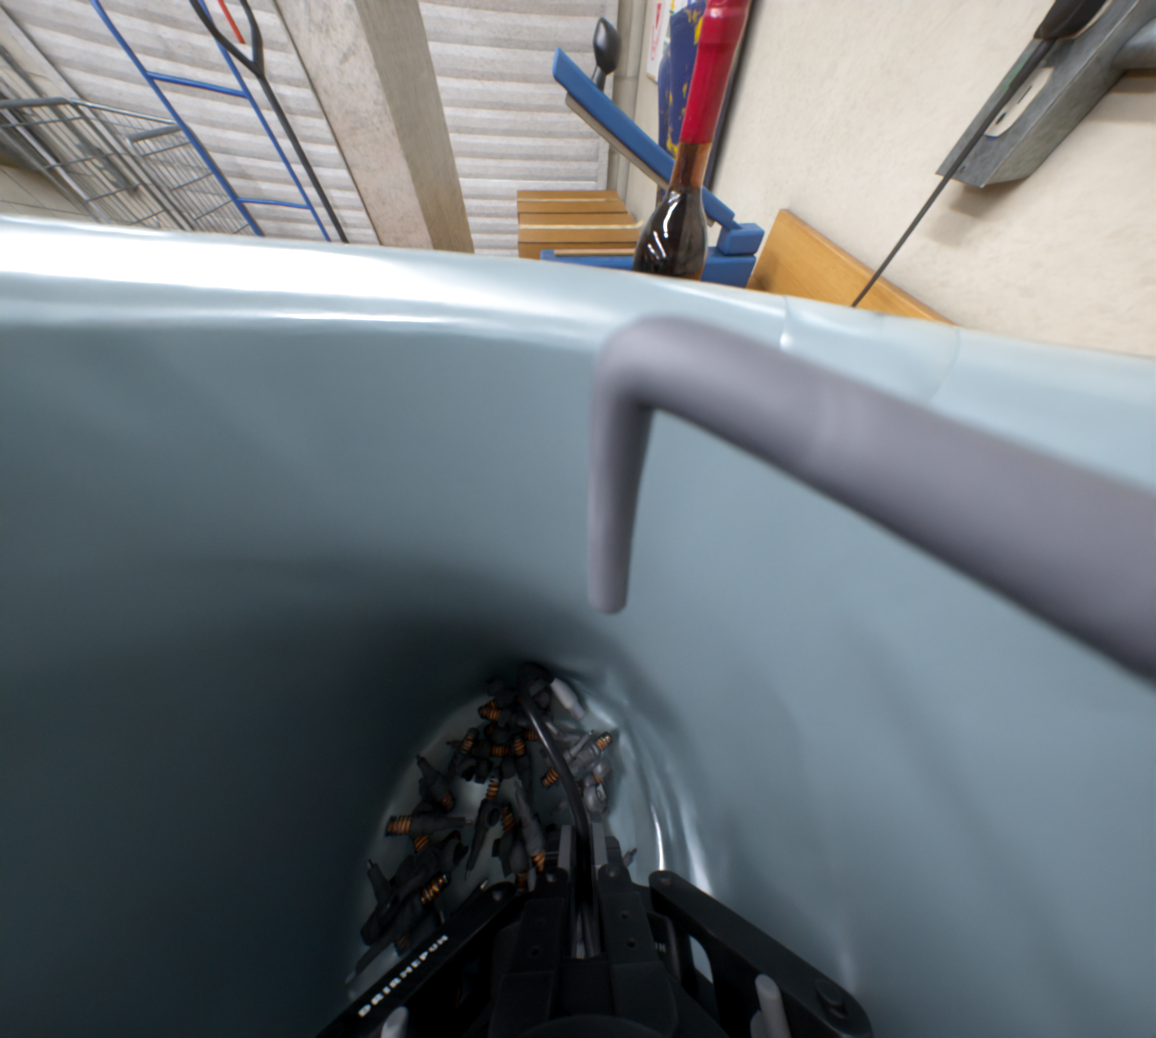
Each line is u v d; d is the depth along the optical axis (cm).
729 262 63.1
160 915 12.2
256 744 13.1
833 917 10.0
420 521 9.6
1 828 8.9
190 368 5.7
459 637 17.3
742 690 10.3
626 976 7.4
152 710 9.9
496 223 201.4
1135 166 30.9
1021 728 5.1
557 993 8.1
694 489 6.5
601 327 5.0
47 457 6.0
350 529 9.3
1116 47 30.9
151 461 6.5
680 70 80.3
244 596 9.5
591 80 48.0
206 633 9.6
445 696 23.1
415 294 5.2
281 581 9.8
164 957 12.5
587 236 139.6
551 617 15.6
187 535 7.7
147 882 11.7
